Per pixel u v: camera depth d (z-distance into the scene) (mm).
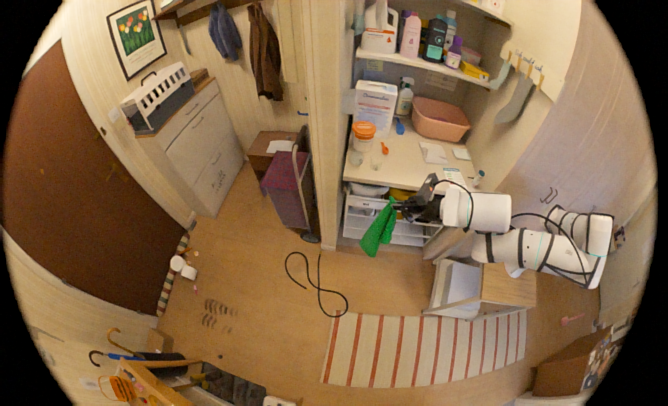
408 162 935
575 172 446
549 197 634
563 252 234
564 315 857
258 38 960
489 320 1134
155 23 690
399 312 1295
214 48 1130
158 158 1102
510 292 646
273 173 1183
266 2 847
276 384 986
